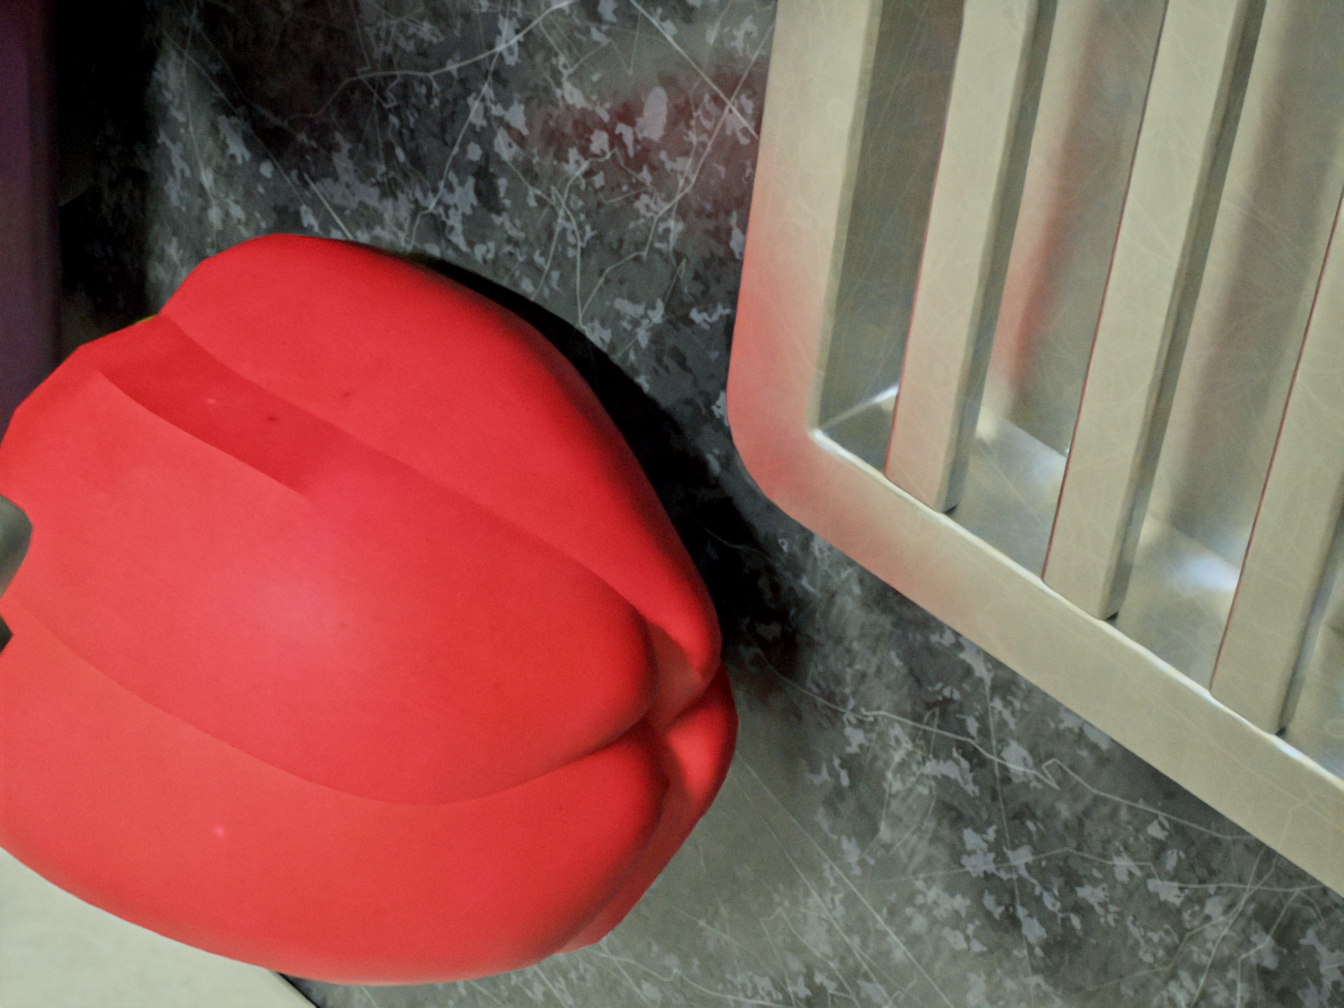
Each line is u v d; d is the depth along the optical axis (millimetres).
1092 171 287
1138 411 278
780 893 374
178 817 328
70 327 445
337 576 314
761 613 356
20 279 401
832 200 296
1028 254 297
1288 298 276
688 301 343
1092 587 291
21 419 341
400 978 334
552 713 320
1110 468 283
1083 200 289
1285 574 272
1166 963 329
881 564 312
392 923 324
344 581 314
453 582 316
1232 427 287
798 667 355
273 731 319
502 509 324
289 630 314
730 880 381
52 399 339
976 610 304
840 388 312
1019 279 299
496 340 342
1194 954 325
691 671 334
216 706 322
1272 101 268
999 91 275
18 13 378
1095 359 279
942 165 284
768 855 373
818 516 316
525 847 326
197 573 319
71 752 335
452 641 315
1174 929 326
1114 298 275
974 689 334
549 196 354
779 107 296
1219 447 289
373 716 314
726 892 382
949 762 342
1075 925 337
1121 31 278
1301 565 271
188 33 394
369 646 313
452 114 361
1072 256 293
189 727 326
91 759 334
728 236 334
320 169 384
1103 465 284
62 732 336
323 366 336
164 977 473
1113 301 275
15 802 343
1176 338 273
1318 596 272
